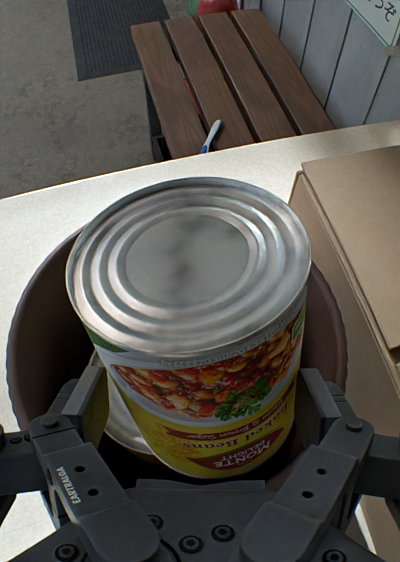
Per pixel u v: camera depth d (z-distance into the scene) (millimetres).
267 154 482
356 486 122
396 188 289
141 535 77
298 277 131
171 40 1081
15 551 305
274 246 140
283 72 1006
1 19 1847
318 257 305
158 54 1035
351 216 278
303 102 959
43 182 1397
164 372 124
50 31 1781
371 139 495
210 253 142
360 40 823
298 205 317
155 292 134
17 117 1535
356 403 295
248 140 904
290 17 1083
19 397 190
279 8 1118
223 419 146
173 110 944
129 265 143
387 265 262
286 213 151
